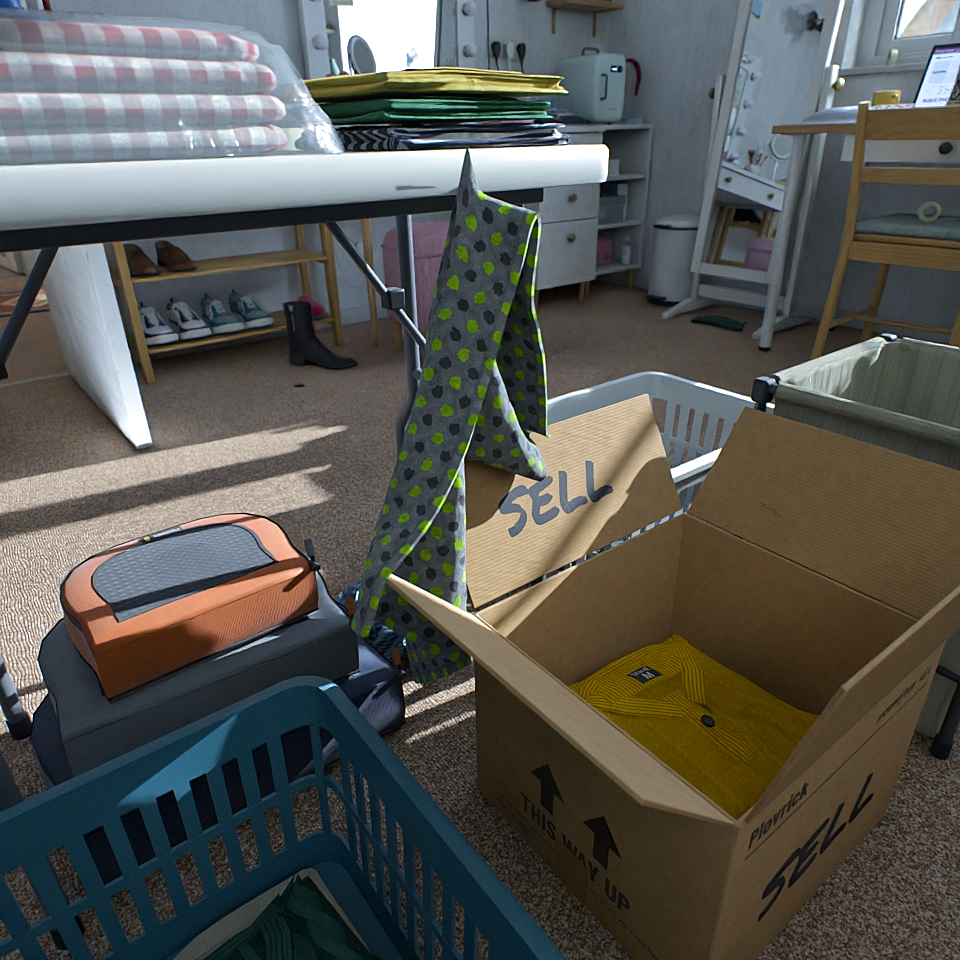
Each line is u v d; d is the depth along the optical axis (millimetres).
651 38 3188
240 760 677
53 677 783
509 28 3041
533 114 726
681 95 3150
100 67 486
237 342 2781
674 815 573
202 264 2471
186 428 1987
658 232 3146
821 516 827
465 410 654
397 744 939
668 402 1505
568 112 3068
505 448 731
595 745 471
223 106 539
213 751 655
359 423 1995
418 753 925
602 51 3382
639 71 3211
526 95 760
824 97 2442
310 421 2017
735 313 3092
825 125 2117
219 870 782
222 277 2671
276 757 702
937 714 906
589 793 667
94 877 620
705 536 921
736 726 754
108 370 1828
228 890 717
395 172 605
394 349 2680
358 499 1577
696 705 779
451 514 702
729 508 905
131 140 511
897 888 749
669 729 749
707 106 3067
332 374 2413
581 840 704
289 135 843
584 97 3071
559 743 684
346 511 1527
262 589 810
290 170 551
